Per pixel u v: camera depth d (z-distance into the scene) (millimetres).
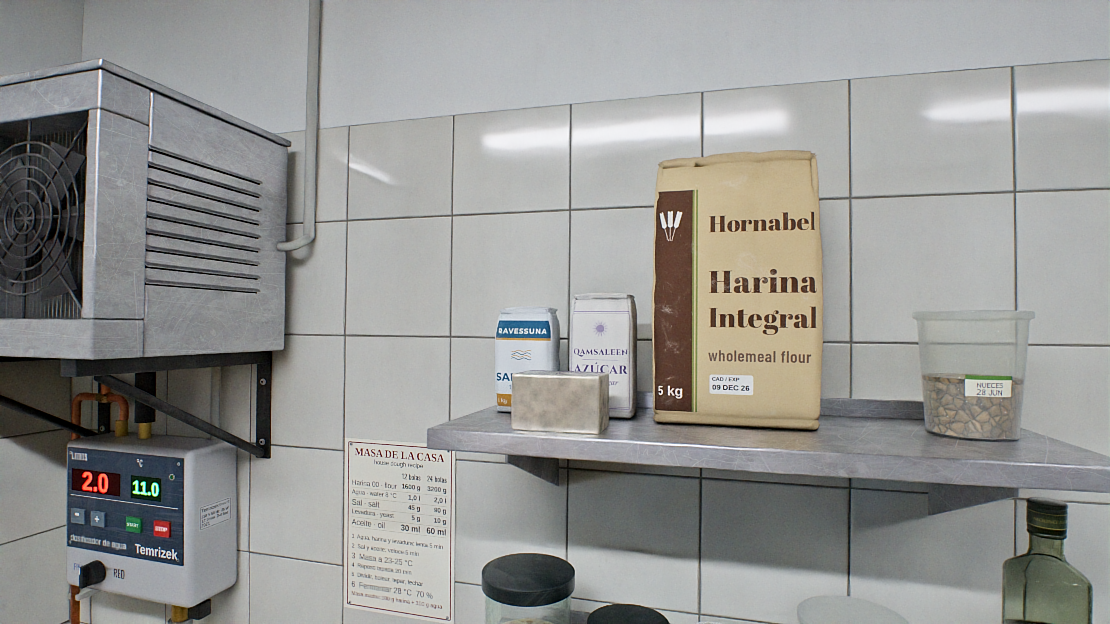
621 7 912
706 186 727
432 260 990
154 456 995
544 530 929
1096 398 735
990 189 773
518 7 958
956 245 782
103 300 716
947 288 784
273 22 1089
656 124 894
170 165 805
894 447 595
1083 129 744
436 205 990
